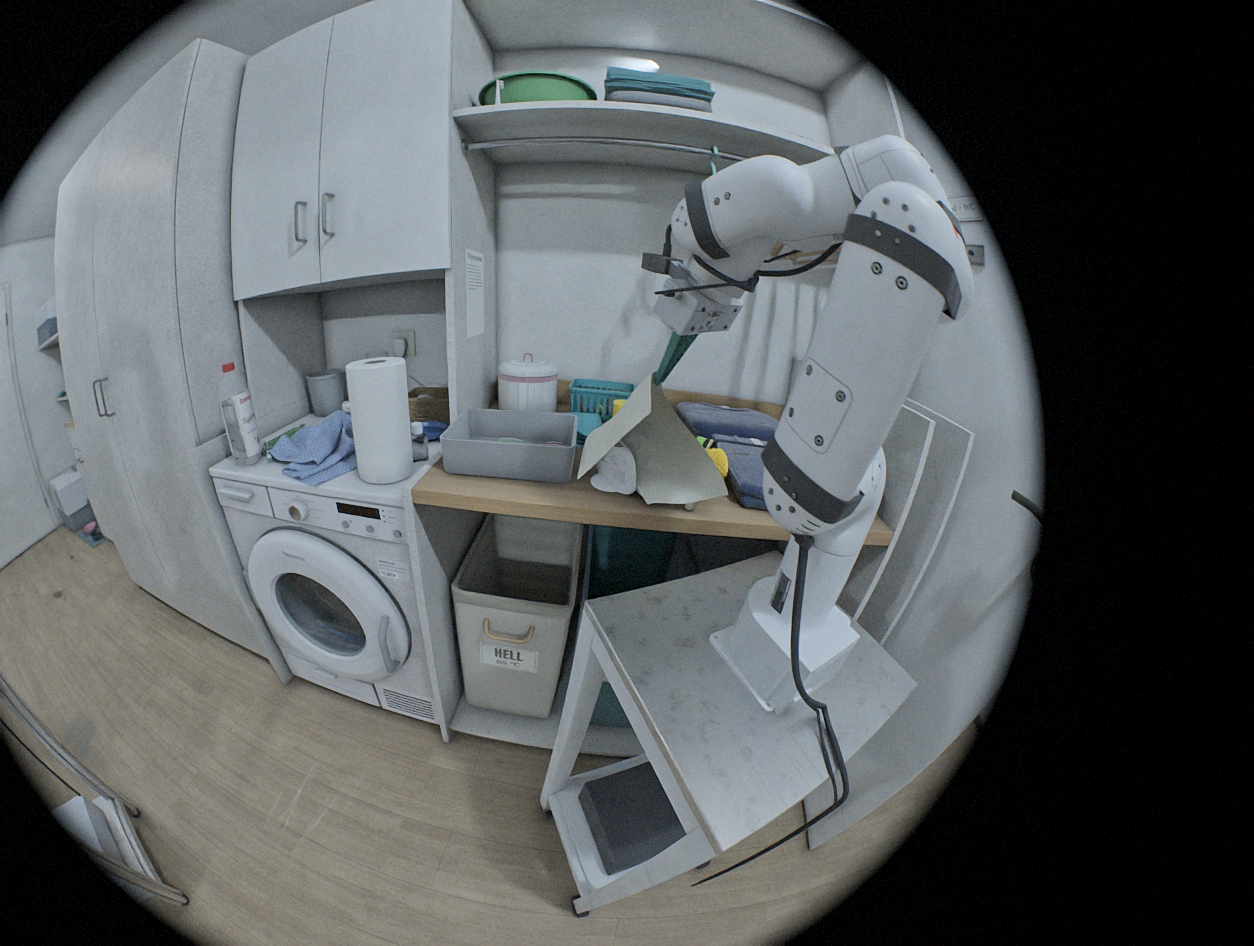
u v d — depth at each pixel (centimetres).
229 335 92.3
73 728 68.2
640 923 45.7
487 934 47.7
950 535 42.1
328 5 60.3
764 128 45.4
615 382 107.5
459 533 98.2
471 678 103.2
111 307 78.1
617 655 40.5
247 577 96.2
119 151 55.4
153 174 57.4
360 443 74.3
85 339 88.2
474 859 68.6
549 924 49.7
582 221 96.1
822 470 19.8
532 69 77.2
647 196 88.1
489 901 56.9
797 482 21.6
